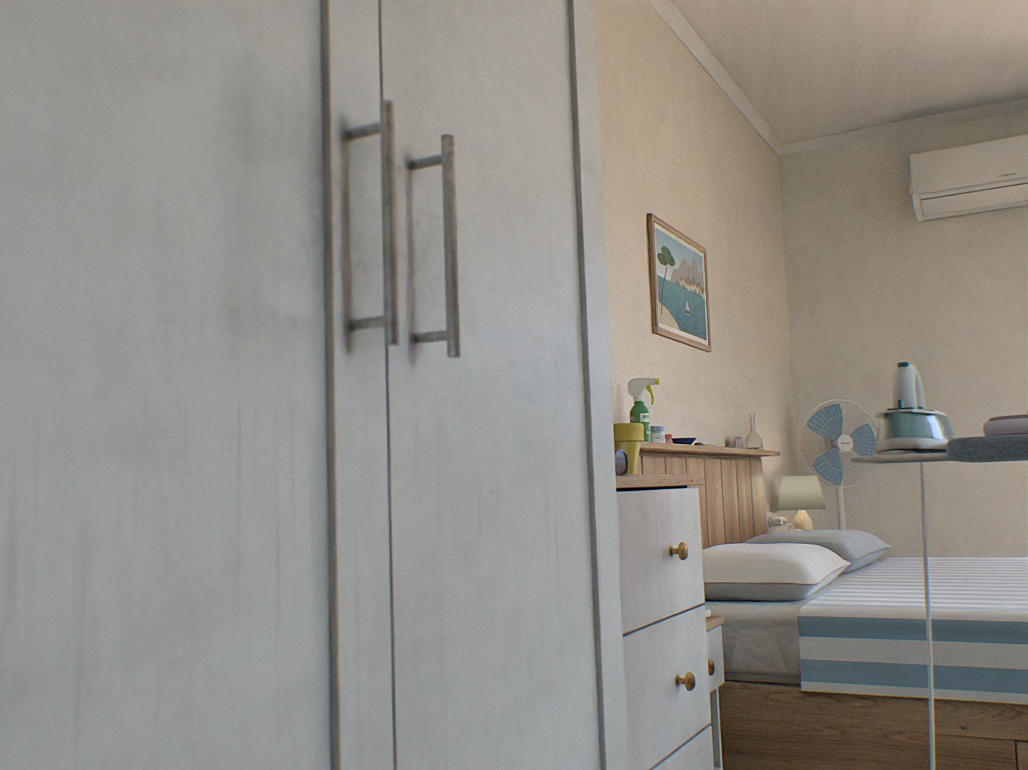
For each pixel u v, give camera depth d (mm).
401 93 891
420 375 881
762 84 4299
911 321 4751
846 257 4920
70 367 571
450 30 996
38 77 568
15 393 539
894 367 4771
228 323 686
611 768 1177
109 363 595
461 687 913
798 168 5069
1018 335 4528
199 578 644
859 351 4854
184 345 649
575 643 1136
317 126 792
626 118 3153
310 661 733
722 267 4011
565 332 1183
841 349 4895
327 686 747
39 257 559
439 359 926
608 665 1194
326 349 779
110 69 614
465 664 923
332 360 775
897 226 4817
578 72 1264
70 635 556
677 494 1940
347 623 762
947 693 2226
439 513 905
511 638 1004
